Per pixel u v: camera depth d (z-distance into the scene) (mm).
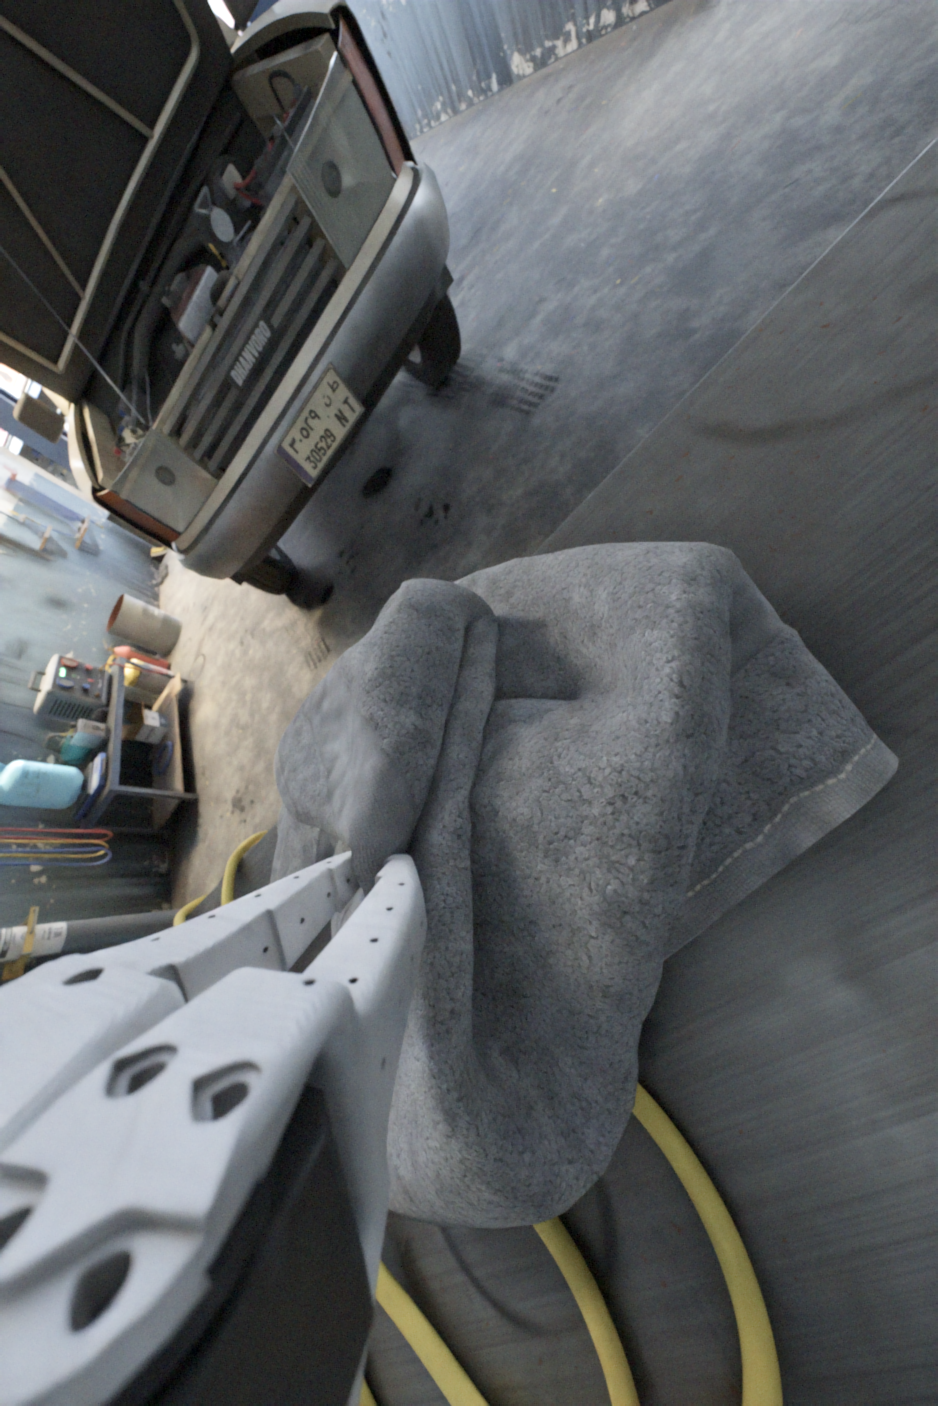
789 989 91
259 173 1072
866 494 106
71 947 1645
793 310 131
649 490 146
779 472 121
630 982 88
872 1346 72
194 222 1499
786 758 86
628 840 84
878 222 122
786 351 129
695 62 1438
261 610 2498
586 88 1851
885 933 84
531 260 1737
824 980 88
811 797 82
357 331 1141
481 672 134
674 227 1287
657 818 82
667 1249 92
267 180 1074
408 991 68
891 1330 71
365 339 1164
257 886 230
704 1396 82
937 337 105
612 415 1238
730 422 134
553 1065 97
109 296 1483
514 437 1490
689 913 95
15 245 1216
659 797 82
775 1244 82
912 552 97
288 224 1005
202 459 1279
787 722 89
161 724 2660
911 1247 72
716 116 1304
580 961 92
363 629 1756
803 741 86
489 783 114
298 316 1129
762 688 96
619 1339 90
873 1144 78
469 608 141
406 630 120
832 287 125
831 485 112
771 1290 81
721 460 133
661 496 142
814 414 119
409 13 2511
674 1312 88
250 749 2094
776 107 1167
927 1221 72
